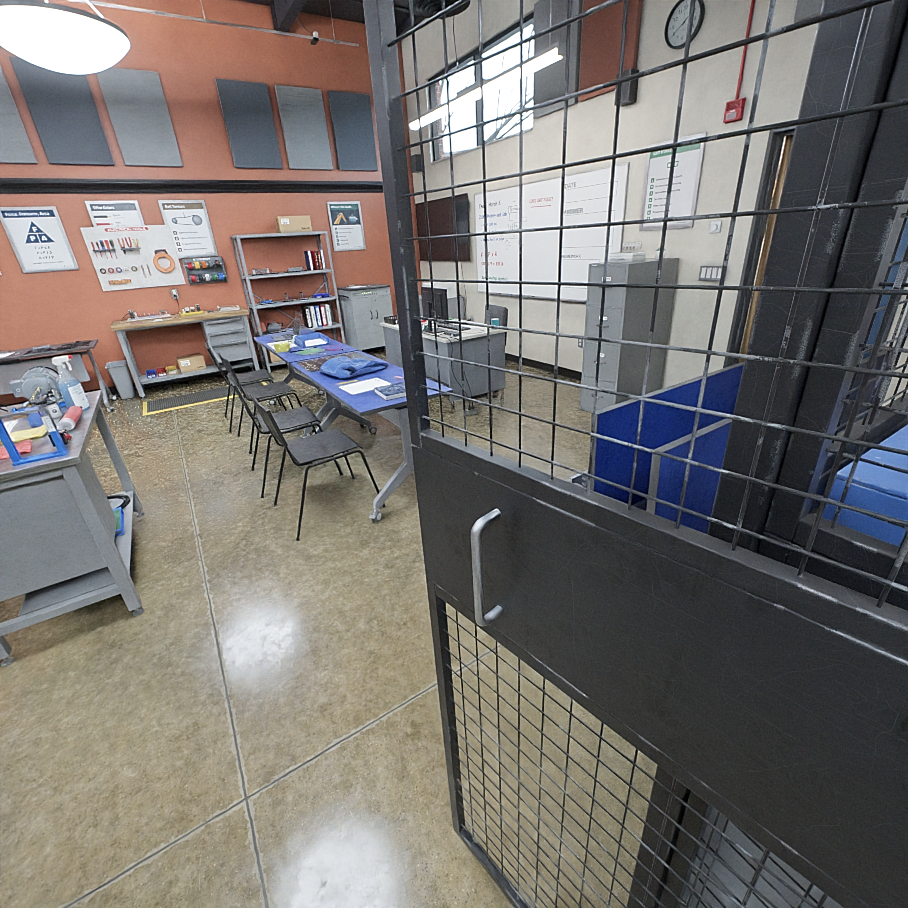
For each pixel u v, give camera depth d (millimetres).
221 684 1798
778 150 3162
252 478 3435
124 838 1337
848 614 348
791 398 427
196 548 2650
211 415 4859
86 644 2029
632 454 1530
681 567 443
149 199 5446
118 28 3360
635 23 3612
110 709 1726
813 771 411
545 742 1518
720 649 441
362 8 5653
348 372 3031
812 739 402
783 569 386
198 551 2622
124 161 5183
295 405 5003
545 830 1294
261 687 1775
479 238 6052
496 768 1453
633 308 3720
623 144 4021
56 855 1308
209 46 5289
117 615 2185
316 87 5985
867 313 379
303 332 4916
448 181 6306
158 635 2053
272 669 1849
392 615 2080
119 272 5488
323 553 2535
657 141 3766
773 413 442
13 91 4603
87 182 5048
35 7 2985
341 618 2081
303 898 1189
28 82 4605
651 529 454
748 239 3391
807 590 365
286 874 1237
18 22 3036
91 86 4884
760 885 741
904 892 386
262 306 6120
